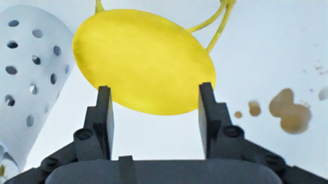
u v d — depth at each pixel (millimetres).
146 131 475
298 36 313
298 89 348
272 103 369
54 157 213
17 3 410
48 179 188
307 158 402
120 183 175
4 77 343
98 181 178
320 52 316
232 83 372
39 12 397
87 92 467
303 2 293
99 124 224
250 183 168
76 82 462
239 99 383
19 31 378
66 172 187
